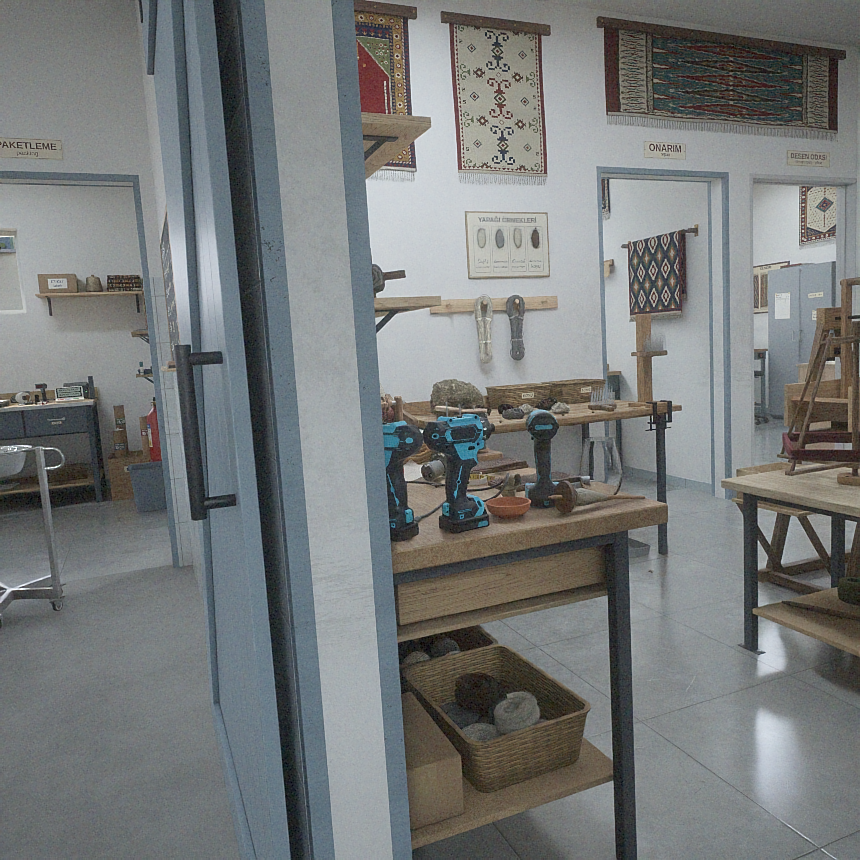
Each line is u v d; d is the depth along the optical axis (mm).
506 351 4024
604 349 4274
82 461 6640
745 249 4627
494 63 3838
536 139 3974
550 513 1421
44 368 6454
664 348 5261
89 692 2513
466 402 3638
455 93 3768
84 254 6498
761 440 7117
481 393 3987
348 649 1045
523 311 3973
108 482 6731
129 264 6647
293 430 984
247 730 1181
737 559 3525
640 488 5261
